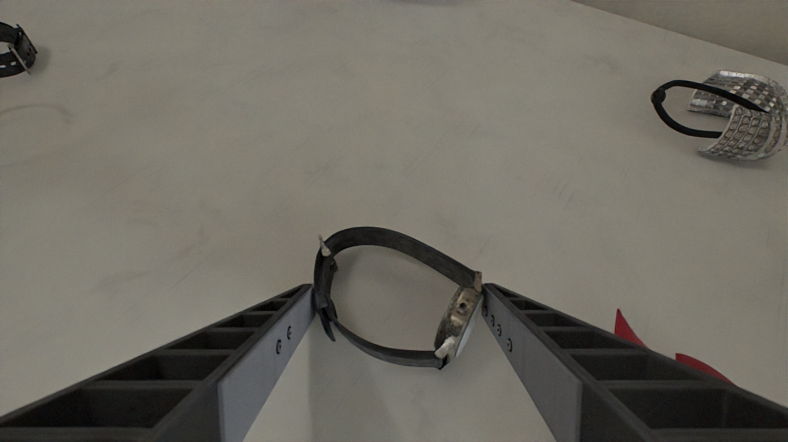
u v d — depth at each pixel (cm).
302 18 32.0
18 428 6.1
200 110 24.7
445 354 13.5
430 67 28.1
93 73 26.8
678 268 18.5
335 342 16.0
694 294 17.7
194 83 26.4
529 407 14.7
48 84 26.0
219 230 19.2
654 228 19.9
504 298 13.6
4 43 28.8
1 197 20.2
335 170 21.8
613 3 34.6
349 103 25.4
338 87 26.4
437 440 14.0
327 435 14.0
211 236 19.0
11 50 25.2
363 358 15.7
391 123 24.3
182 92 25.7
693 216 20.4
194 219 19.6
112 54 28.2
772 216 20.5
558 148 23.3
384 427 14.2
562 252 18.9
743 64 29.2
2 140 22.7
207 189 20.8
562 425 8.2
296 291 15.3
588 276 18.1
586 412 7.4
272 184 21.1
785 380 15.5
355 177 21.5
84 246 18.5
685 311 17.2
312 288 15.8
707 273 18.4
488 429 14.2
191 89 26.0
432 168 22.1
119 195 20.4
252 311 12.3
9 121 23.7
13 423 6.4
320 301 15.2
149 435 5.8
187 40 29.6
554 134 24.0
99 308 16.7
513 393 15.0
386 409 14.6
